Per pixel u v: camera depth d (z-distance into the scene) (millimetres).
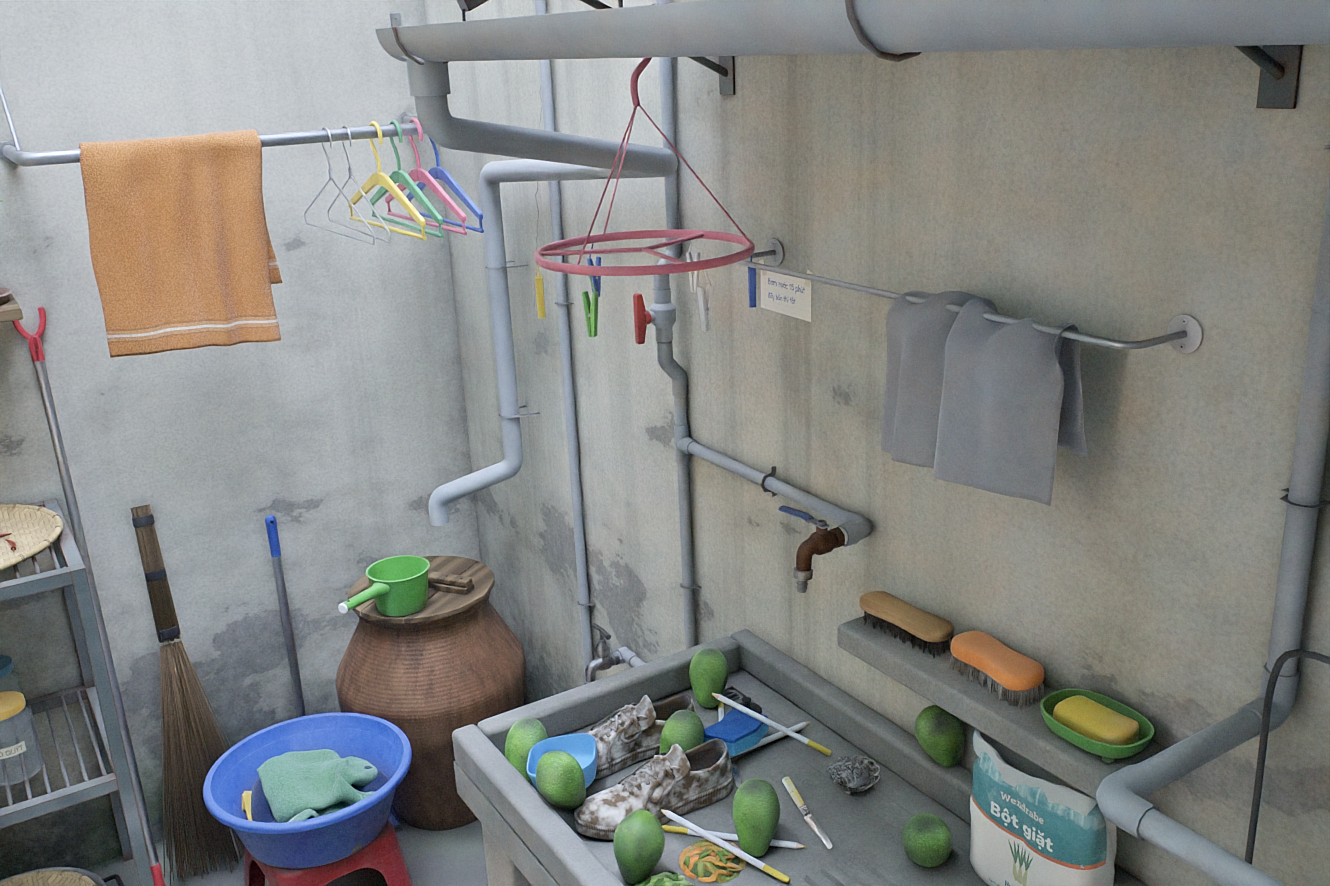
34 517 2419
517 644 2888
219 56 2529
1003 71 1368
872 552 1754
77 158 2170
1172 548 1307
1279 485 1184
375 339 2865
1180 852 1013
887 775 1754
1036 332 1286
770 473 1915
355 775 2461
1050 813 1395
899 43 819
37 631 2616
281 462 2816
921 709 1732
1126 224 1272
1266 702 1007
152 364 2608
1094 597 1414
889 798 1702
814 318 1756
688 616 2223
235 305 2387
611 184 2178
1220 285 1194
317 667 2993
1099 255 1309
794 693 1934
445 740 2702
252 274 2374
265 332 2409
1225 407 1217
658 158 1845
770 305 1841
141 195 2238
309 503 2877
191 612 2788
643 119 2041
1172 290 1241
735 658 2044
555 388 2560
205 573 2784
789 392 1846
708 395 2046
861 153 1598
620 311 2248
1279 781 1253
